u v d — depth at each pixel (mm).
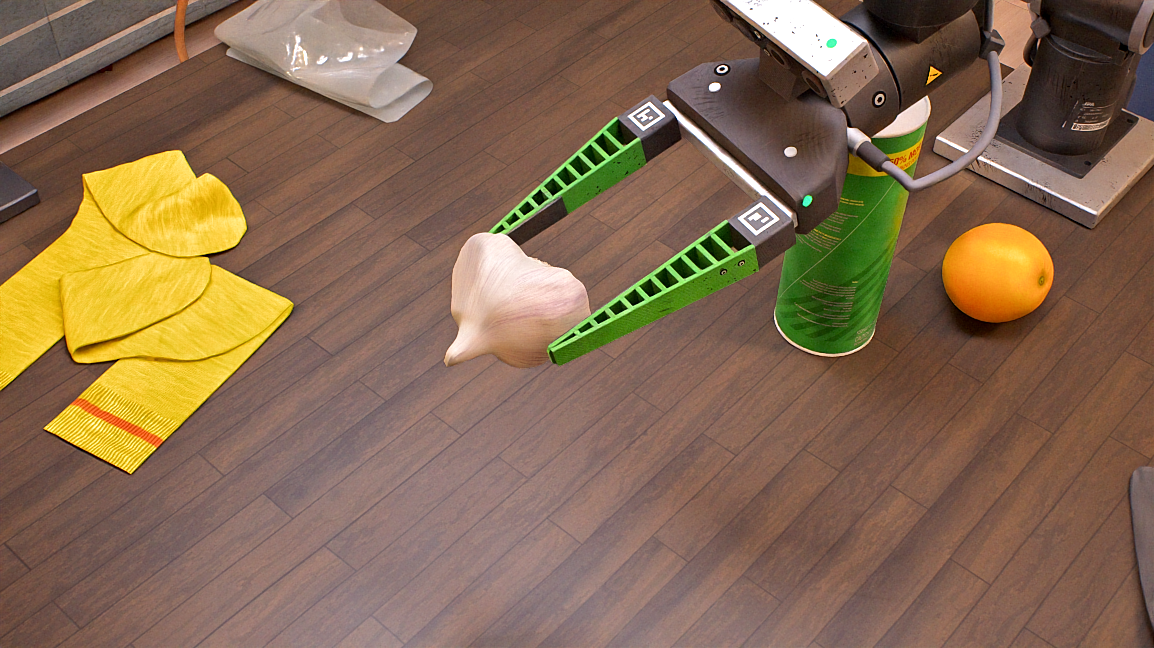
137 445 797
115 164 986
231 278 892
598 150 654
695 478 790
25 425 809
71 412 814
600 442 808
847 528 766
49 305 878
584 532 761
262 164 989
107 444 796
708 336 873
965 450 809
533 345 602
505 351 604
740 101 641
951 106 1057
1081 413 832
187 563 741
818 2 1161
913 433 818
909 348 868
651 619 722
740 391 839
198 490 777
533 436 810
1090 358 865
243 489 778
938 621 724
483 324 595
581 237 939
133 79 2534
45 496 772
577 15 1139
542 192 649
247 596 727
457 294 608
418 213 954
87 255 913
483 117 1035
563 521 766
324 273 908
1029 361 862
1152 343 876
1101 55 925
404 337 867
